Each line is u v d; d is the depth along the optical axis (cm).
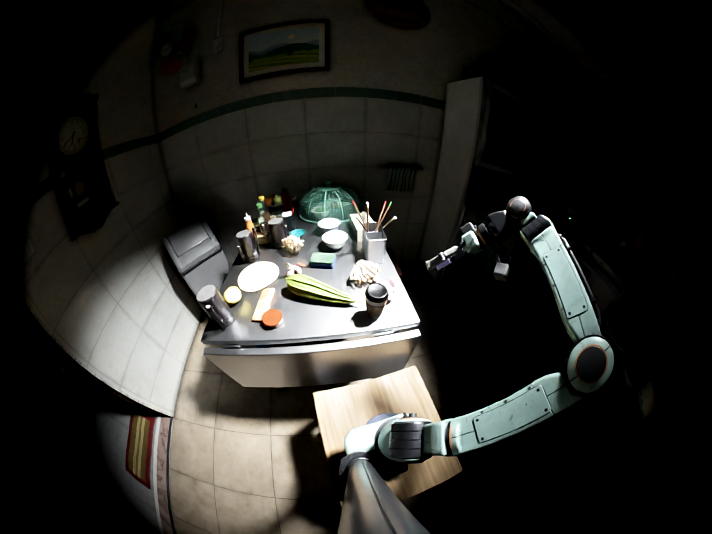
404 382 57.1
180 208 111.6
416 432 22.0
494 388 92.5
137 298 68.0
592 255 94.4
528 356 104.7
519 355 107.3
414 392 54.0
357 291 64.6
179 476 36.3
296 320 55.1
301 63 68.0
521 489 30.7
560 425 35.3
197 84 57.2
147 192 73.8
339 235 86.7
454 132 96.8
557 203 157.2
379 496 7.3
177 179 96.4
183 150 84.7
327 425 46.2
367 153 117.1
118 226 52.6
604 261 79.0
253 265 74.2
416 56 69.7
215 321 48.1
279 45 55.6
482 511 29.8
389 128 106.4
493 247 27.9
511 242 139.0
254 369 54.6
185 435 61.2
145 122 51.1
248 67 61.4
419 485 29.6
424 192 142.3
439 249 146.7
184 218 118.0
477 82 59.1
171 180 94.9
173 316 100.7
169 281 101.2
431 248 159.5
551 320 126.5
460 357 114.6
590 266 95.4
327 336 51.5
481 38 48.5
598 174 70.2
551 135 70.7
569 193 132.8
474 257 143.1
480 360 110.6
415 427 22.7
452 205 120.4
